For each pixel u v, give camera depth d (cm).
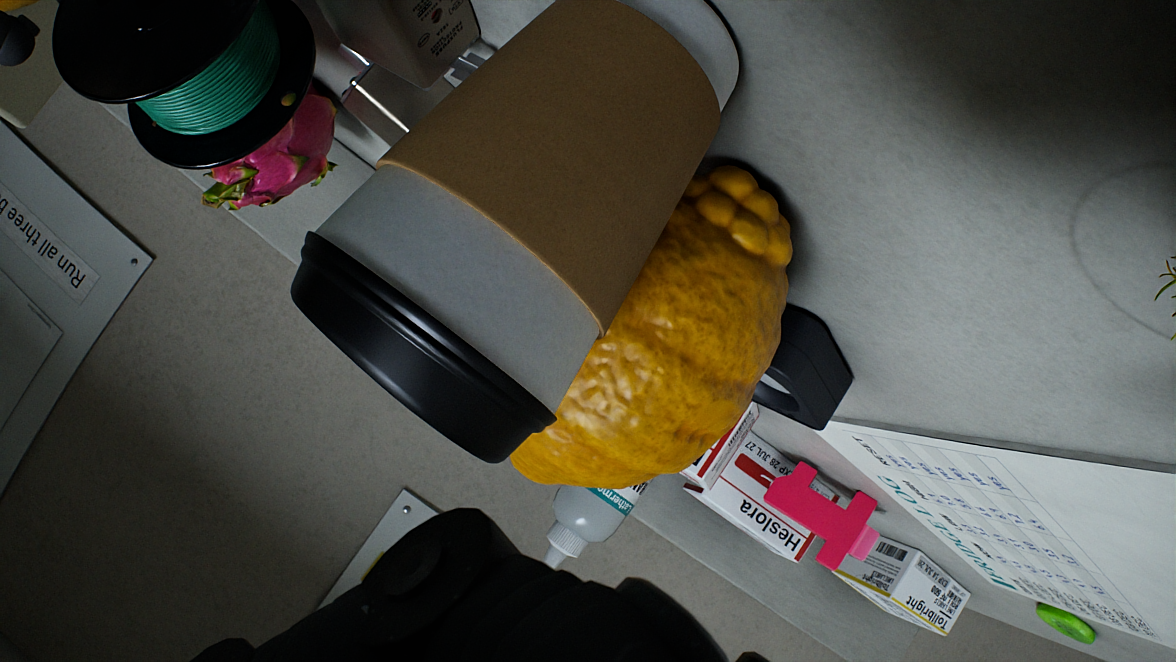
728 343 18.8
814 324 26.3
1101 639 38.3
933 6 11.2
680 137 14.6
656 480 58.3
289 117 30.4
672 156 14.6
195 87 26.1
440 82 29.2
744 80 17.0
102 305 51.4
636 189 14.0
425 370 12.3
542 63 13.7
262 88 29.8
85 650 49.2
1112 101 10.1
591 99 13.5
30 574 48.7
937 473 31.7
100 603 49.9
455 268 12.4
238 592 52.6
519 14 20.8
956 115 13.2
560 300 13.4
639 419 18.9
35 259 50.2
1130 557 24.1
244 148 30.0
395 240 12.5
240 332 54.2
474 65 23.0
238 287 54.4
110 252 51.8
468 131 13.2
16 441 48.9
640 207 14.2
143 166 53.2
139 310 52.5
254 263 54.8
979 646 65.9
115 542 50.7
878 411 31.0
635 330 18.5
